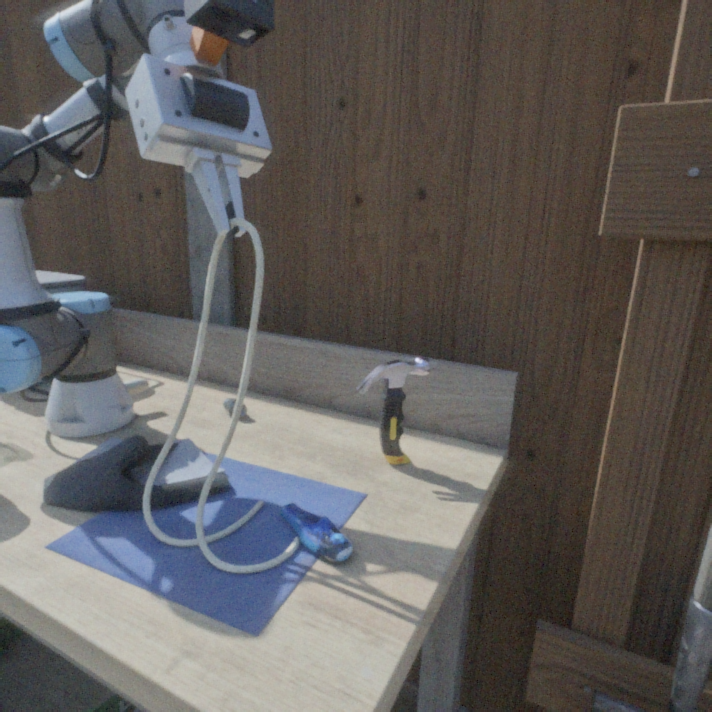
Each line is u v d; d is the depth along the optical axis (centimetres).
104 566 47.6
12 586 44.8
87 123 61.7
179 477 63.1
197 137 45.9
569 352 77.4
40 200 129.6
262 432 78.4
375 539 53.0
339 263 92.7
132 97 46.5
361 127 84.0
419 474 66.8
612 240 70.5
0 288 59.7
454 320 85.1
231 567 47.0
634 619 81.8
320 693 35.6
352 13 81.1
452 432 78.3
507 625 93.4
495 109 73.9
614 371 74.7
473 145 76.2
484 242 79.1
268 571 47.6
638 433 62.0
